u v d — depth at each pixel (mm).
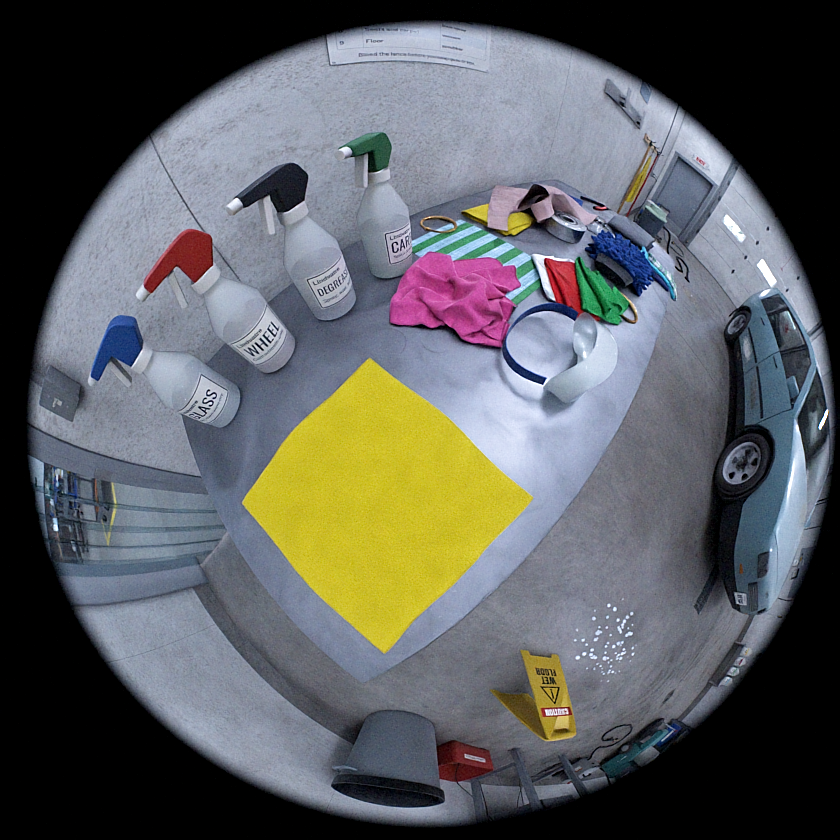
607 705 613
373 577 266
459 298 349
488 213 457
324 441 314
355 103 143
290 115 108
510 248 426
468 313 330
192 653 423
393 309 357
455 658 904
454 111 235
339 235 419
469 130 308
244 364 355
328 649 232
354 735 609
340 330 366
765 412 622
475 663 889
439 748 588
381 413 322
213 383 266
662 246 2065
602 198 1126
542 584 1017
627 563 1009
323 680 823
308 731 465
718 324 1639
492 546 278
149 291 107
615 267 388
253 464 307
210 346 366
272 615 946
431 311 365
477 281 322
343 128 190
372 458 308
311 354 355
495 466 303
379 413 323
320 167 247
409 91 150
